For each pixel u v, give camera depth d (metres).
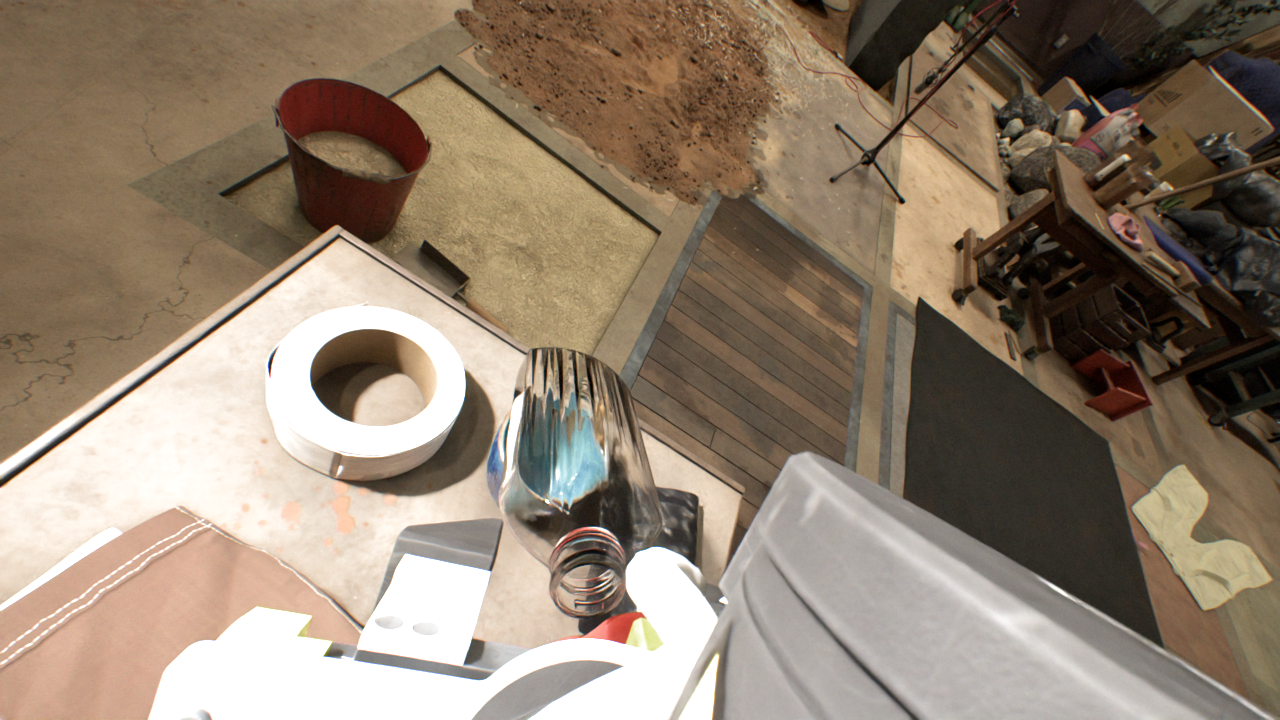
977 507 2.257
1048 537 2.393
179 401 0.384
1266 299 3.364
